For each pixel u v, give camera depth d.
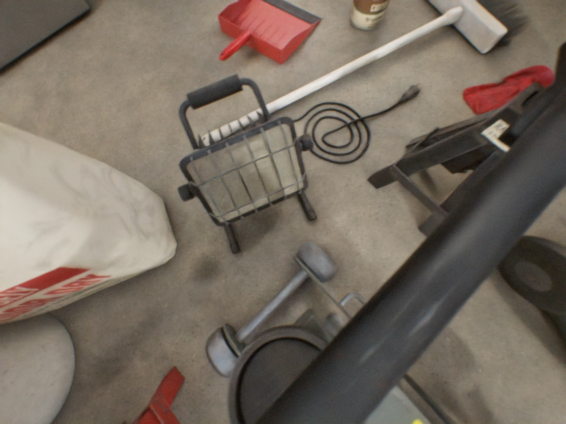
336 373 0.144
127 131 0.645
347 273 0.508
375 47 0.663
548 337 0.452
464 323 0.467
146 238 0.407
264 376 0.203
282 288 0.462
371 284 0.499
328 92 0.634
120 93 0.682
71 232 0.277
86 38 0.752
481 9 0.595
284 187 0.401
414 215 0.531
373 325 0.152
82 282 0.353
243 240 0.543
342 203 0.550
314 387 0.146
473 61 0.629
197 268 0.533
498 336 0.458
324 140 0.589
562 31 0.635
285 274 0.516
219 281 0.522
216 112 0.642
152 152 0.622
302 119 0.617
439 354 0.456
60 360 0.468
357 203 0.547
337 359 0.149
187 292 0.520
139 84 0.687
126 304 0.522
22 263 0.260
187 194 0.414
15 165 0.235
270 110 0.605
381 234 0.525
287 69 0.664
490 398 0.433
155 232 0.445
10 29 0.694
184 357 0.486
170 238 0.500
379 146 0.582
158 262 0.478
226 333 0.429
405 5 0.697
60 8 0.729
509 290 0.478
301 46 0.683
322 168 0.577
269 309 0.448
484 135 0.333
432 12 0.683
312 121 0.614
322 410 0.137
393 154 0.574
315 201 0.556
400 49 0.656
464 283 0.149
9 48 0.710
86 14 0.781
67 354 0.486
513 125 0.217
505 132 0.220
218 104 0.649
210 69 0.683
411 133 0.585
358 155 0.573
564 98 0.193
